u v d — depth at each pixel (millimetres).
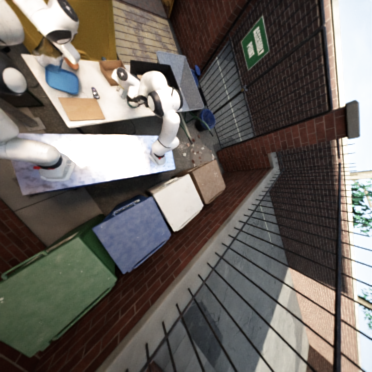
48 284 623
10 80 309
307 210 3806
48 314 619
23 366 661
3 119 358
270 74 2988
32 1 390
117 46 1600
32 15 405
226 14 1495
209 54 1958
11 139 440
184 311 723
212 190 1408
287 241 4984
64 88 804
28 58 717
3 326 539
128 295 885
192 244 1102
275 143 1744
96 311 872
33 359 708
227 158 2611
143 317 695
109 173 914
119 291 952
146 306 758
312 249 4290
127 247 850
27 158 465
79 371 600
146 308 747
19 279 570
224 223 1170
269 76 3020
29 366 680
